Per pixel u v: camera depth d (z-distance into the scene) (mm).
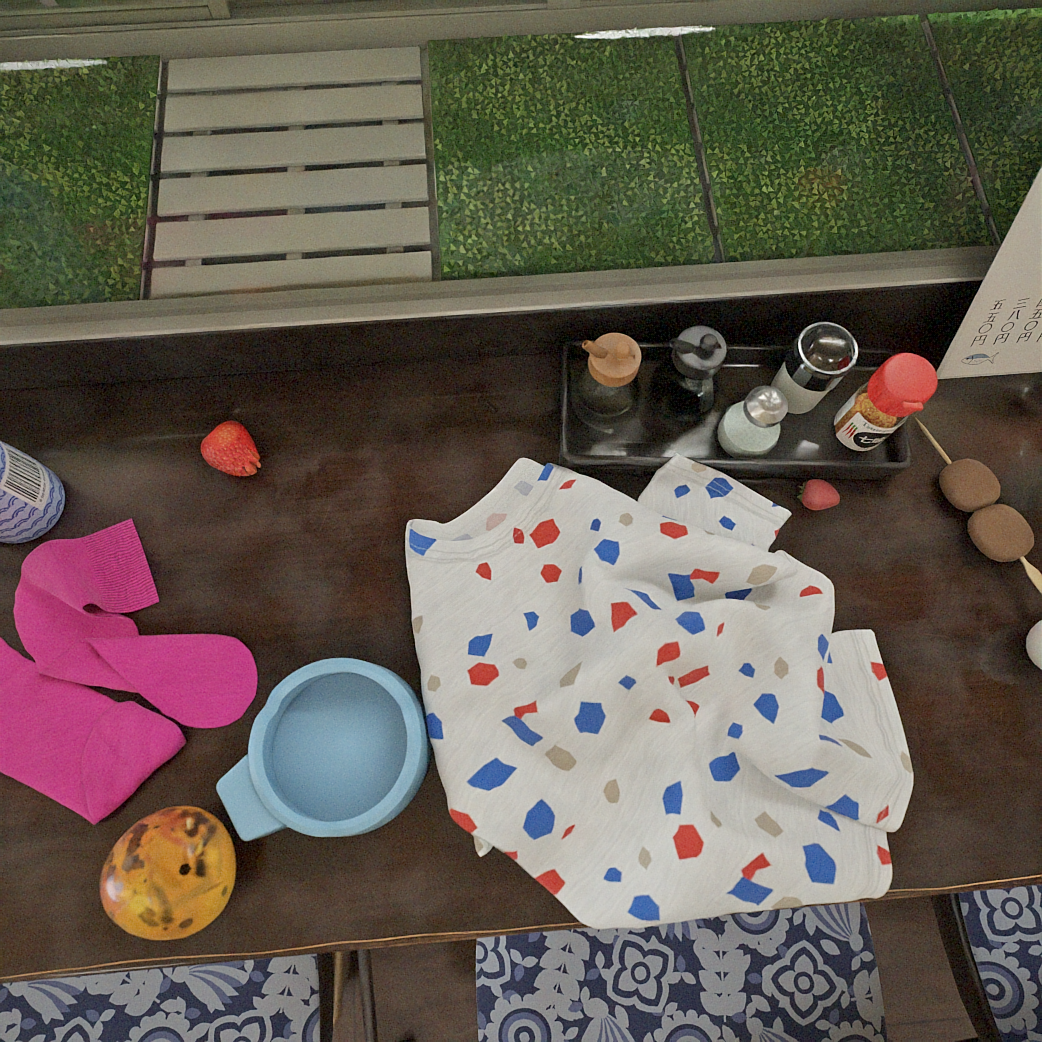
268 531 587
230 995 738
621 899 488
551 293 575
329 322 569
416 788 518
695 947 755
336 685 543
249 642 560
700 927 761
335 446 609
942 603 575
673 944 756
